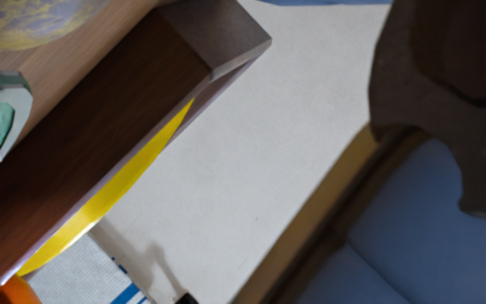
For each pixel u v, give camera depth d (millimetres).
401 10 60
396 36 59
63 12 153
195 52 486
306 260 57
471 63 55
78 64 455
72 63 441
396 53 59
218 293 2718
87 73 493
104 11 404
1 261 510
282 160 2669
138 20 483
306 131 2656
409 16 59
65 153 499
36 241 507
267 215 2686
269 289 59
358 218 56
